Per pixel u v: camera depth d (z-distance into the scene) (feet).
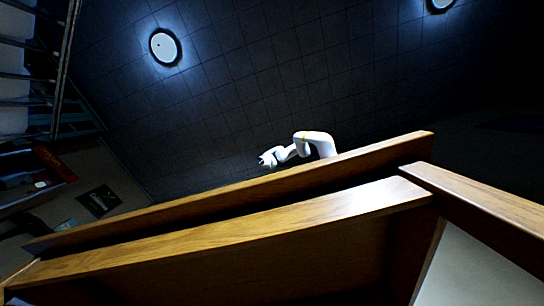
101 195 5.134
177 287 1.514
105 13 4.000
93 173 5.100
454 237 1.982
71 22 1.621
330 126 5.658
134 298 1.641
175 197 6.919
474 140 3.775
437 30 4.327
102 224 1.084
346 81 4.972
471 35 4.380
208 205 0.994
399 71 4.843
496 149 3.211
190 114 5.357
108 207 5.235
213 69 4.745
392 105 5.341
